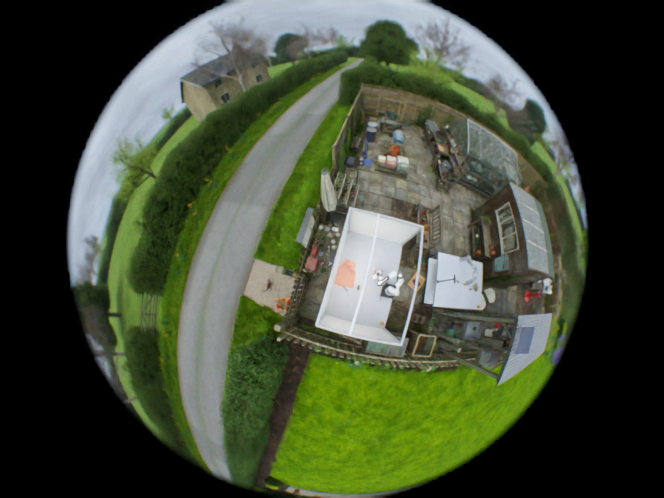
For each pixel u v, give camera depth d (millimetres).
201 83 4766
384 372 2838
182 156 3697
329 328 1864
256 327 3545
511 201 1987
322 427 2264
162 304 3849
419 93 4356
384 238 3156
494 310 2758
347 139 4212
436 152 4575
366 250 3192
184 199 4694
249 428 1262
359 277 3031
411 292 3474
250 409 1568
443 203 4159
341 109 6390
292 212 4400
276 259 4078
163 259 3967
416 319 3209
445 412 1781
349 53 17714
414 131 5496
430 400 2201
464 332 2241
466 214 3948
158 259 3720
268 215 4564
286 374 3068
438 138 4129
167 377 2563
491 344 1586
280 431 2202
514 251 1852
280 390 2877
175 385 2513
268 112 6997
